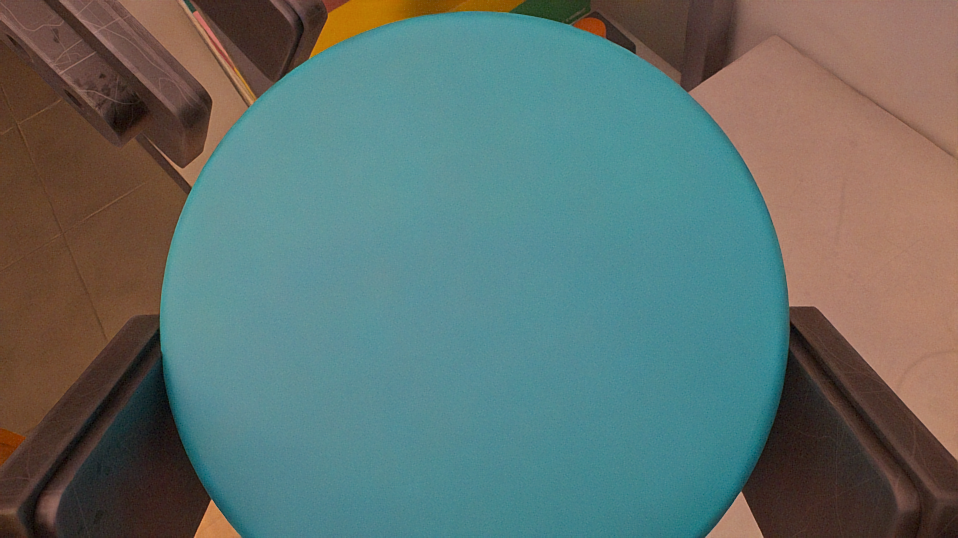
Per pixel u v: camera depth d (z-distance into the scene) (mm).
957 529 69
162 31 1332
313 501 89
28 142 1963
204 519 442
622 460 88
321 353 93
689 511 87
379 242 95
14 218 1835
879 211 469
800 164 496
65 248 1758
